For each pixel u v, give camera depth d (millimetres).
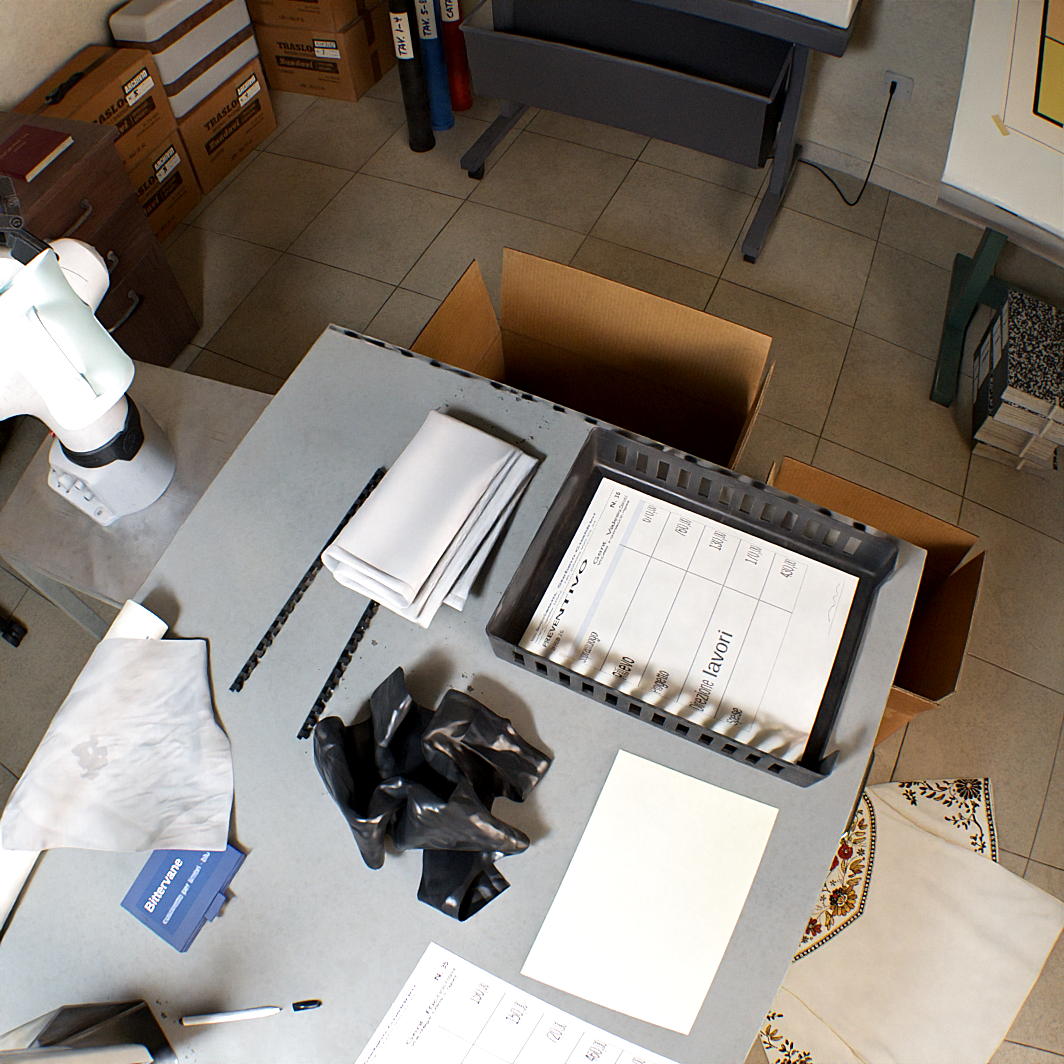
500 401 983
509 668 826
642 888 715
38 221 1538
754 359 1425
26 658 1785
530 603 855
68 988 667
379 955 694
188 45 2160
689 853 728
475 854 731
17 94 1980
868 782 1581
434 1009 668
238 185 2564
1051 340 1788
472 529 864
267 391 2127
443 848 696
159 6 1996
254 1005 669
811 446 1978
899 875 1469
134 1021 652
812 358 2109
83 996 664
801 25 1640
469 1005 669
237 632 855
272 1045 649
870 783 1580
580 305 1518
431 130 2539
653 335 1490
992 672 1672
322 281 2312
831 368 2092
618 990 670
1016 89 1325
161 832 738
